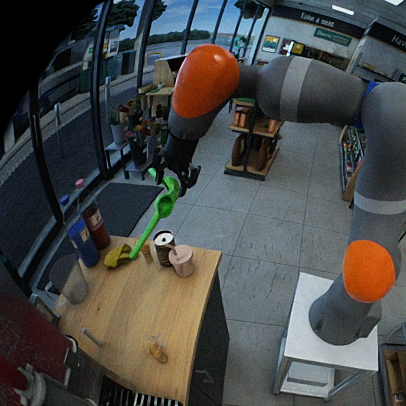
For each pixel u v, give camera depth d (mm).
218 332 977
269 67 265
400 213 526
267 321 1624
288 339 833
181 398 471
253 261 1839
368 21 3514
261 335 1547
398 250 679
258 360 1444
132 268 556
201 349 698
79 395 181
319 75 288
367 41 3289
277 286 1818
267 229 2095
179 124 291
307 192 2691
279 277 1872
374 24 2925
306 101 314
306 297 966
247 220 2046
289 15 3247
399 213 523
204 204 1910
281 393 1396
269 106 315
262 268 1843
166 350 511
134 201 1516
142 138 1395
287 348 812
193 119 297
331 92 319
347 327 846
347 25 3808
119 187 1476
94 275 461
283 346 1442
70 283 389
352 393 1608
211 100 282
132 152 1414
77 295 397
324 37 4055
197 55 195
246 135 2243
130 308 501
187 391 495
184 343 549
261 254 1913
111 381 290
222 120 2990
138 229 1432
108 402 267
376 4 2121
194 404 603
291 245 2116
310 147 3483
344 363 879
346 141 3947
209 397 820
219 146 2527
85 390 201
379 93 314
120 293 499
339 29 3894
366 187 473
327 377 1347
